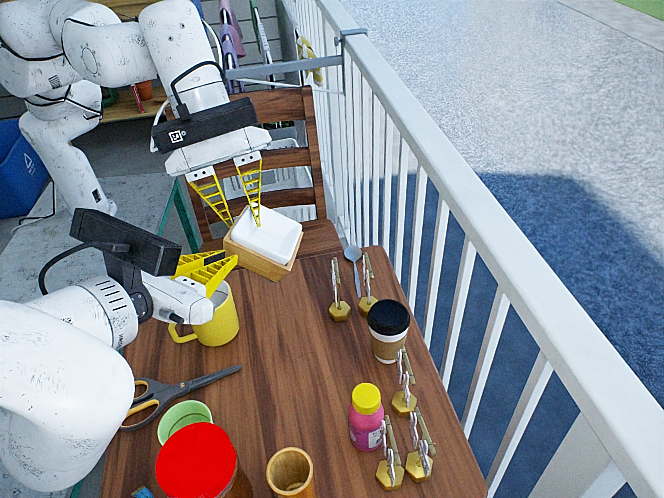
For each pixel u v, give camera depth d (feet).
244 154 2.125
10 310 1.086
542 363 1.816
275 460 1.814
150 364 2.590
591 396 1.438
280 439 2.231
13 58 2.414
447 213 2.640
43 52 2.457
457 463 2.102
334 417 2.298
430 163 2.463
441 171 2.376
